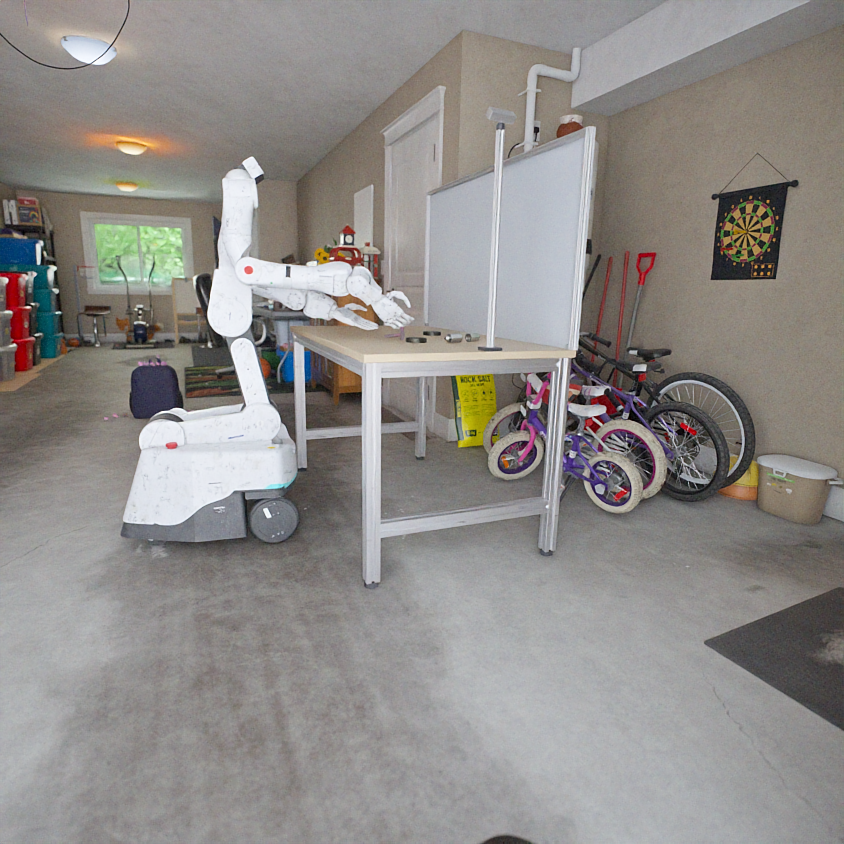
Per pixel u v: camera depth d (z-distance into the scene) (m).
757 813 1.045
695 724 1.266
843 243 2.383
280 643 1.528
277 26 3.133
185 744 1.179
